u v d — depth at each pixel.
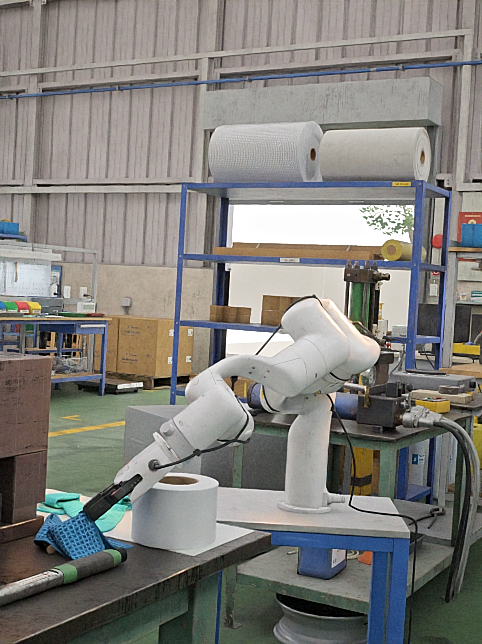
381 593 2.290
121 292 12.001
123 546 1.605
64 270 12.473
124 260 12.217
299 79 10.911
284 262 5.194
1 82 13.290
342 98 9.993
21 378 1.600
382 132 5.038
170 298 11.622
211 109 10.814
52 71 12.513
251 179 5.428
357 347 1.835
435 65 9.860
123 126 12.185
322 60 10.597
